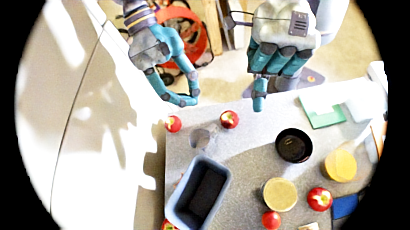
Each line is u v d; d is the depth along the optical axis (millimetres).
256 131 634
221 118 631
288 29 254
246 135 635
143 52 401
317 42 261
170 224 491
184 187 484
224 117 625
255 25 305
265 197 396
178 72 2133
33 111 251
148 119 688
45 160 258
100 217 350
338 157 467
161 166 726
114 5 3787
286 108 648
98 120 416
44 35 285
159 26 408
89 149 369
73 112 344
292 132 568
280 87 1303
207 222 413
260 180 549
